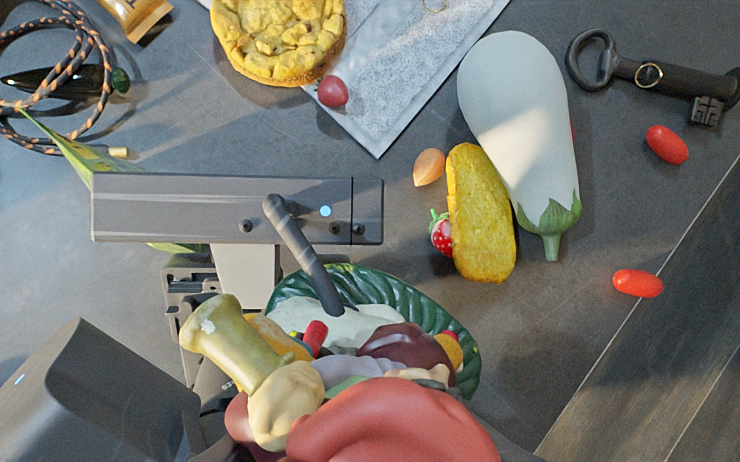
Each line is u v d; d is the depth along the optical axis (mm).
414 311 196
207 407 230
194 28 425
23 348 385
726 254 1508
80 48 393
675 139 454
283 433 85
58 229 396
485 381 432
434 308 197
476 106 390
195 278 280
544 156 390
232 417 99
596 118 469
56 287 392
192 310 267
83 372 170
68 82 386
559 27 472
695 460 1434
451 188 403
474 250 401
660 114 478
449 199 401
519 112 377
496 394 432
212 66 424
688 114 471
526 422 433
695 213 474
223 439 112
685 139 480
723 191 1526
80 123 405
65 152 291
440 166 421
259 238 232
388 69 440
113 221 228
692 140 480
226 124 421
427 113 447
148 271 402
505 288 442
